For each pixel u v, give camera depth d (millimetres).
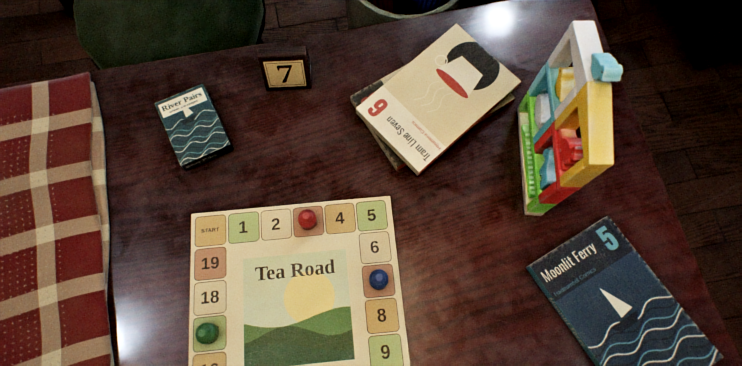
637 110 1265
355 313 571
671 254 596
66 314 566
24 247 590
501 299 580
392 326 567
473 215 610
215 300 576
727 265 1151
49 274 580
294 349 560
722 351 565
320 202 611
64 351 554
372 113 619
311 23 1344
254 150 635
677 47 1318
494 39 684
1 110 639
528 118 636
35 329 562
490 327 571
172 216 610
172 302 579
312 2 1363
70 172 615
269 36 1331
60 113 639
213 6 838
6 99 644
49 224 597
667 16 1346
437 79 633
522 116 637
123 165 629
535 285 585
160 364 559
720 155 1229
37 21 1342
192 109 631
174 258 594
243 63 673
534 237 602
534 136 580
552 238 601
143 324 572
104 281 579
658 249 598
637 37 1328
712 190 1203
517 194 618
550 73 536
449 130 612
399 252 596
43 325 563
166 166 629
